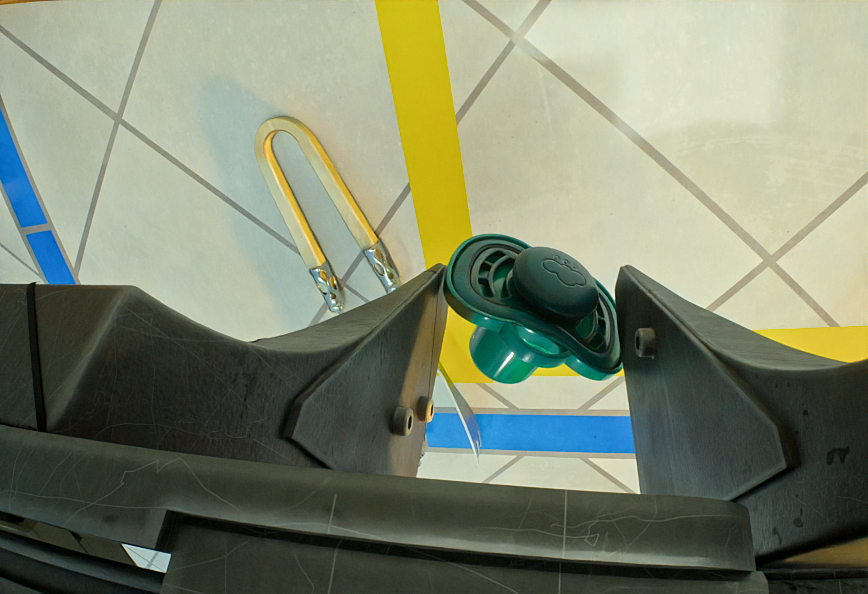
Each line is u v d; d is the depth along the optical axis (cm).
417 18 23.3
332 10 23.9
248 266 32.5
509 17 22.5
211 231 31.8
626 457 33.6
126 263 34.7
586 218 26.3
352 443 7.8
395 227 28.9
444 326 14.3
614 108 23.4
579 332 13.8
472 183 26.7
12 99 30.1
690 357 7.9
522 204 26.7
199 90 27.3
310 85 25.9
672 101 22.7
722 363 6.9
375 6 23.4
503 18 22.5
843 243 23.9
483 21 22.8
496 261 14.0
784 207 23.8
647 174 24.6
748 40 20.7
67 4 26.2
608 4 21.3
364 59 24.7
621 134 23.9
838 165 22.2
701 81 22.0
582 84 23.2
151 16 25.7
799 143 22.2
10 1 21.9
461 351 32.1
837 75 20.4
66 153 31.2
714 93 22.1
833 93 20.8
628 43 21.9
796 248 24.6
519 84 23.8
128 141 29.8
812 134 21.9
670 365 9.0
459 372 33.0
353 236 28.6
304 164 28.2
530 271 12.7
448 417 35.2
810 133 21.9
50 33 27.2
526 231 27.3
